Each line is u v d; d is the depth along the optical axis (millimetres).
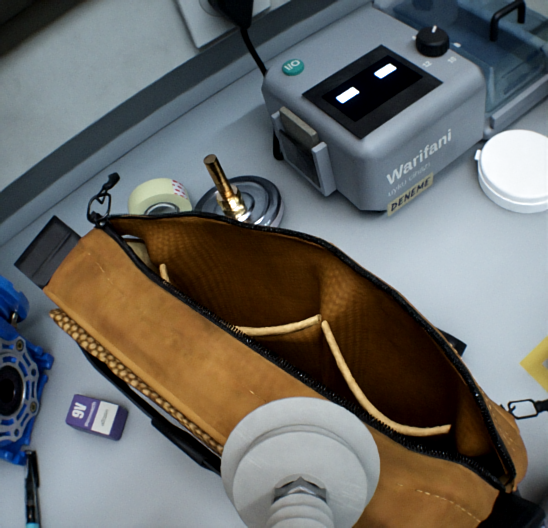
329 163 436
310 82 431
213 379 233
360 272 258
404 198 445
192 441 256
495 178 435
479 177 456
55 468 413
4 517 398
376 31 449
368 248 453
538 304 392
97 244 291
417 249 442
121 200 549
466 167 472
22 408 421
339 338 300
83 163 558
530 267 409
